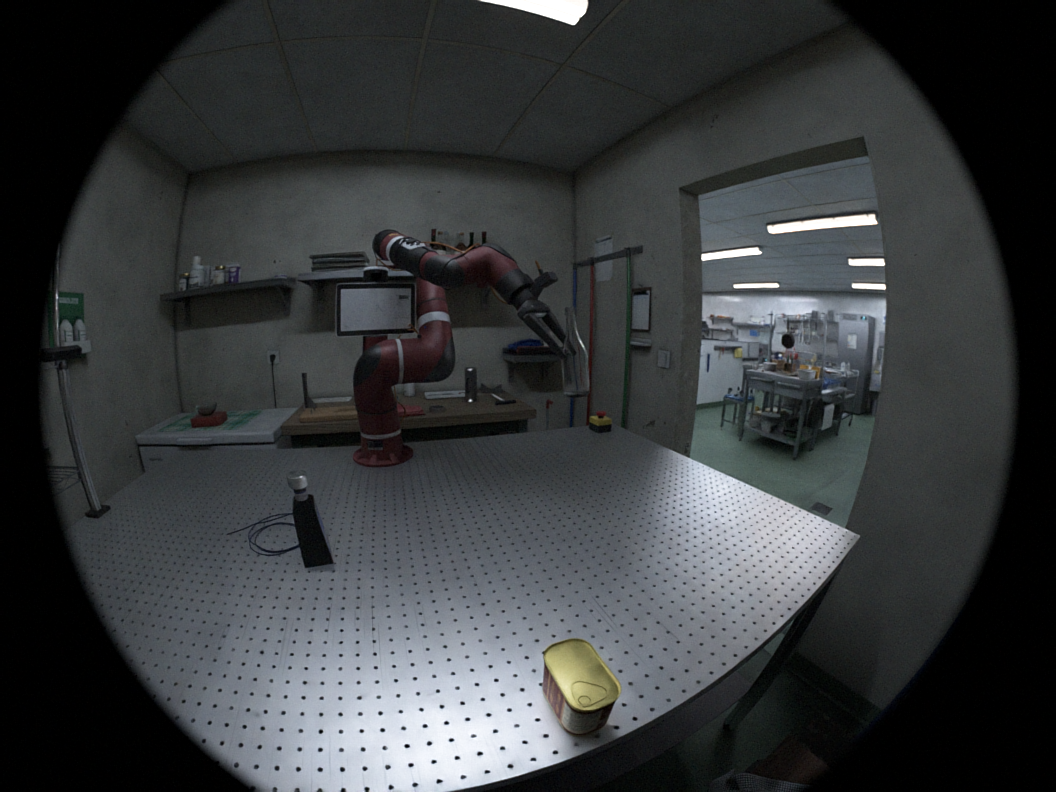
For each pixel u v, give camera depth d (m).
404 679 0.309
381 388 0.961
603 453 1.161
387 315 1.005
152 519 0.451
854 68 0.459
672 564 0.558
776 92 0.783
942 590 0.378
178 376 1.513
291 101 1.038
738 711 0.642
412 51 0.921
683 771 0.532
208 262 1.497
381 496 0.810
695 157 1.292
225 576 0.395
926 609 0.406
